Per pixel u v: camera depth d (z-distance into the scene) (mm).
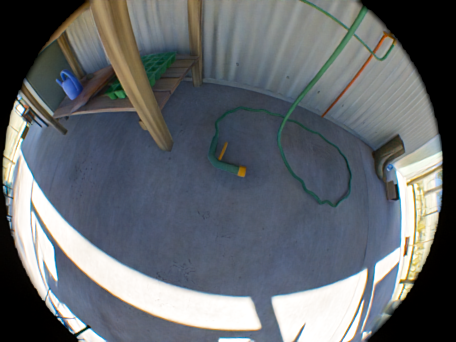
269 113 654
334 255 436
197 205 487
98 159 507
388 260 365
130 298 311
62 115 352
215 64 595
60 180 429
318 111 709
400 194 631
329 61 189
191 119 613
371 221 502
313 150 617
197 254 426
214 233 458
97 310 210
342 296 333
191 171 528
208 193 505
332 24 173
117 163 511
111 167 501
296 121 653
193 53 480
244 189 520
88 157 504
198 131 592
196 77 631
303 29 274
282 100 727
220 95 687
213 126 607
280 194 524
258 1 206
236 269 416
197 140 576
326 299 343
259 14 275
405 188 697
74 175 459
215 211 485
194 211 478
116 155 523
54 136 527
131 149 539
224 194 508
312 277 401
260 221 483
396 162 653
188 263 411
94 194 448
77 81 320
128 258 383
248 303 362
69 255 298
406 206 589
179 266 403
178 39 439
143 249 408
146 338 214
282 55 463
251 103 683
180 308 333
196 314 328
